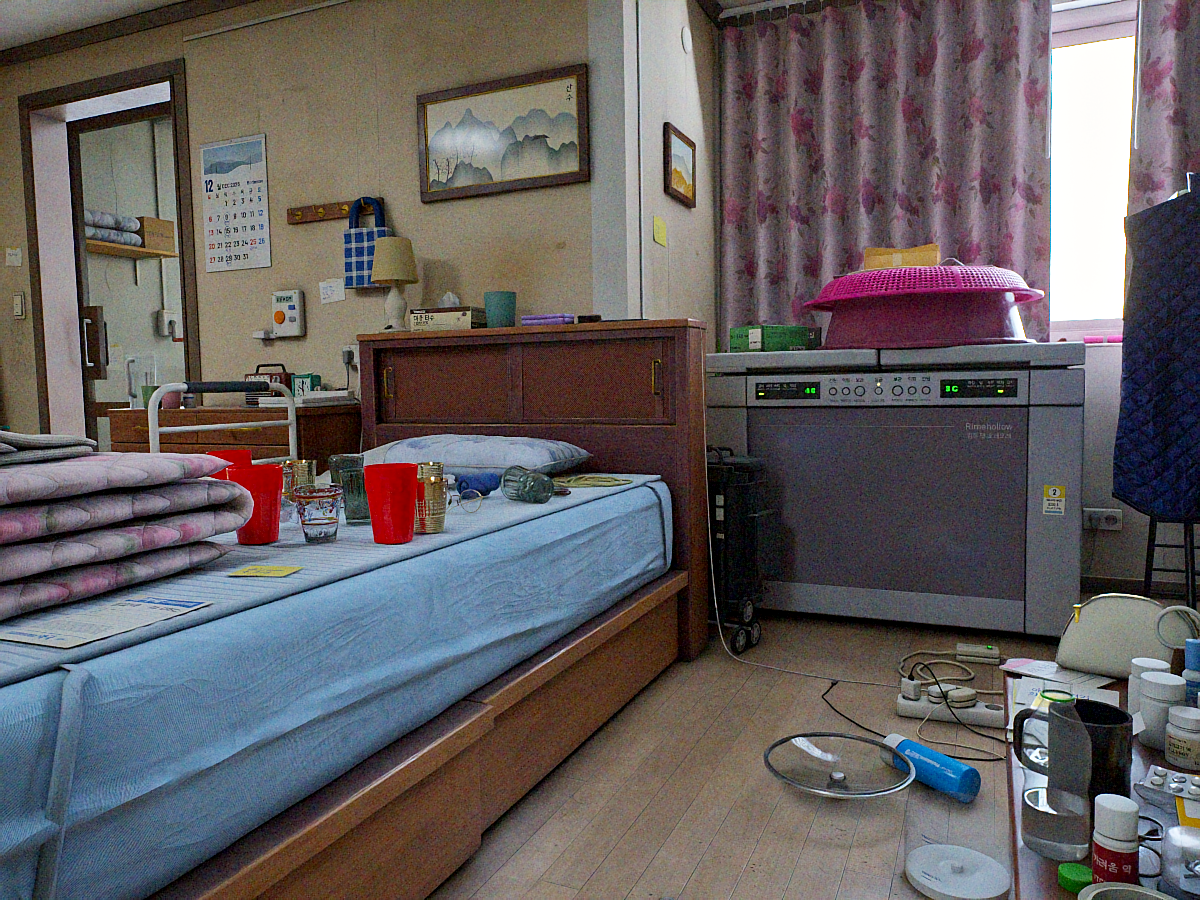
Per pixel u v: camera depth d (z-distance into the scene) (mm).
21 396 3986
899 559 2711
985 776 1741
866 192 3306
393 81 3027
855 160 3355
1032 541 2546
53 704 808
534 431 2628
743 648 2557
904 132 3239
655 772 1783
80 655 869
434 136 2959
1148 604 1342
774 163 3497
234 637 1009
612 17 2680
